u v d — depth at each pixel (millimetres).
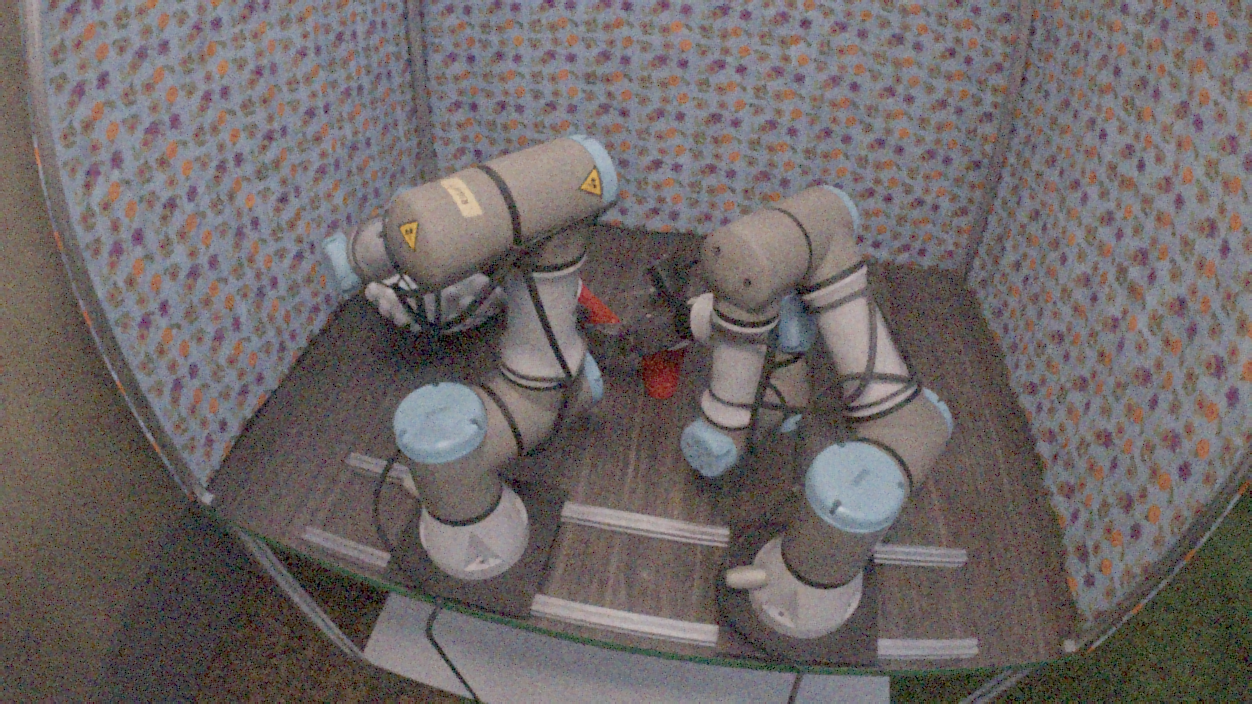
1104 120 584
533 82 1097
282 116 751
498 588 592
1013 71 847
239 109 649
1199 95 334
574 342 555
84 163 378
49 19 221
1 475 506
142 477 1025
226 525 697
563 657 1184
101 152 404
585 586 628
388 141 1079
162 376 584
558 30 1020
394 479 721
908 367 512
